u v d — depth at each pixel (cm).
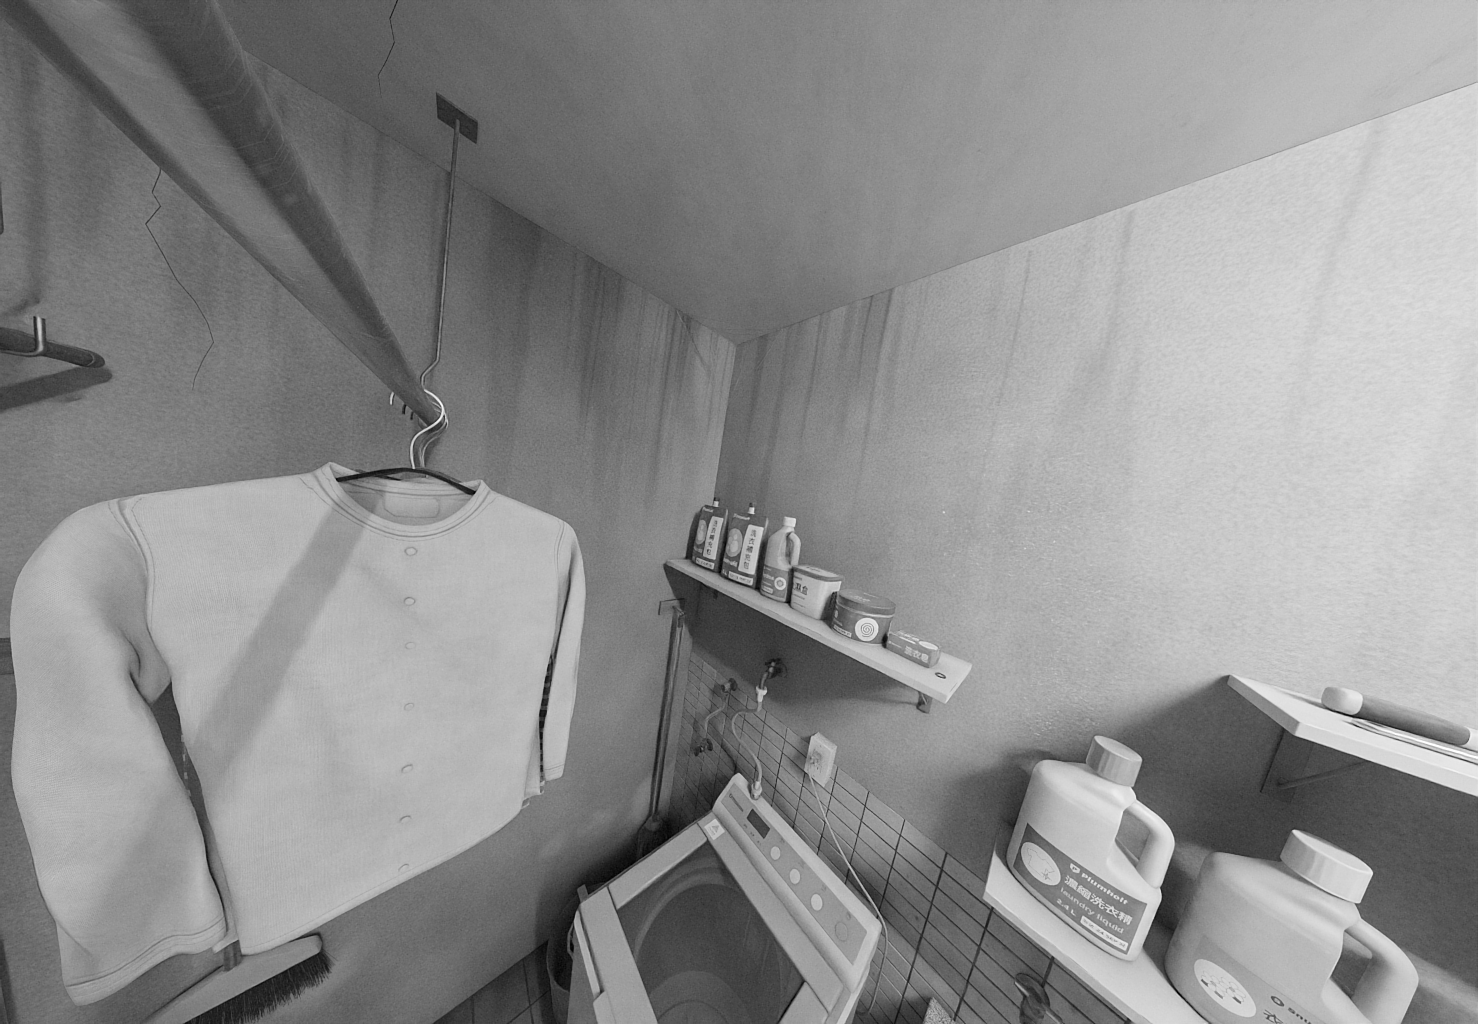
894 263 76.7
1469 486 33.6
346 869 42.1
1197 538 47.7
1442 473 34.7
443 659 46.2
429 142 62.6
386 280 66.1
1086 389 57.4
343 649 37.8
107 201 45.3
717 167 60.3
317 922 40.3
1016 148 48.9
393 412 70.8
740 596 92.8
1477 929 32.1
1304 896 33.7
